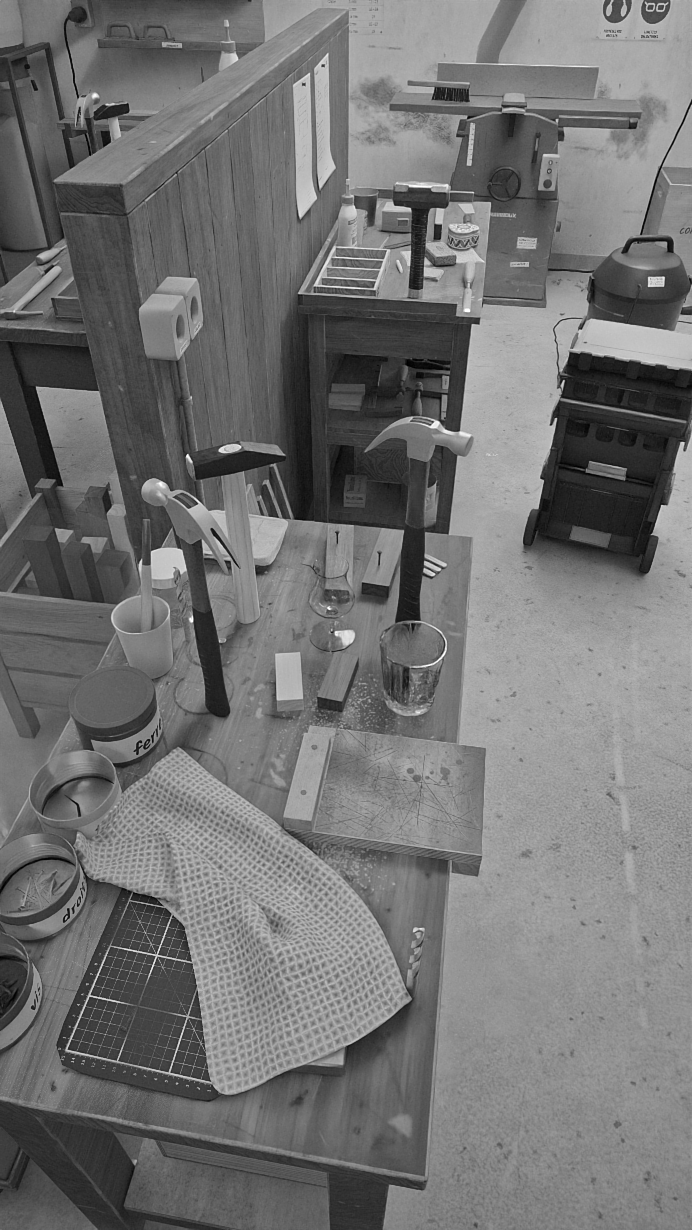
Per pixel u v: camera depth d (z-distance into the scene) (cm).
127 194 109.0
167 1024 75.9
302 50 196.5
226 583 123.6
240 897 82.5
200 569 87.9
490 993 156.3
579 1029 151.5
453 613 118.5
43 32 409.9
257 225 173.7
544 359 361.5
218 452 97.7
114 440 134.8
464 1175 134.4
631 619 235.0
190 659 111.6
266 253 183.5
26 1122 87.4
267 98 170.8
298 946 77.1
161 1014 76.5
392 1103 71.2
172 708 105.0
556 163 358.4
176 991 78.1
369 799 92.6
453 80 370.7
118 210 109.4
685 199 375.4
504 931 165.5
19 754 198.9
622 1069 146.4
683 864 176.8
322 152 232.5
